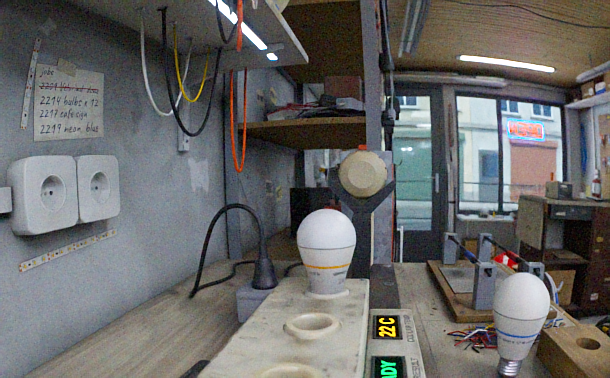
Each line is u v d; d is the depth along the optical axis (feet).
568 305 7.729
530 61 9.313
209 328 1.538
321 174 7.466
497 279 1.983
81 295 1.356
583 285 7.397
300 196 4.023
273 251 3.477
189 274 2.417
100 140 1.450
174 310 1.743
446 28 7.937
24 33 0.832
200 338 1.429
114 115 1.530
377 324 1.247
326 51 3.898
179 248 2.280
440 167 13.019
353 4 2.592
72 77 1.178
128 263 1.729
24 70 0.896
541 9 5.633
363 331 0.917
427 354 1.263
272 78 4.255
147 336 1.419
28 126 0.987
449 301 1.703
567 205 7.070
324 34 3.335
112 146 1.547
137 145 1.761
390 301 1.827
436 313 1.656
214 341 1.410
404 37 8.073
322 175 7.607
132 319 1.594
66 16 1.030
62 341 1.205
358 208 1.776
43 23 0.913
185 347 1.342
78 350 1.215
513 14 6.293
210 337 1.446
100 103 1.404
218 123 2.805
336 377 0.695
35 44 0.907
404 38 8.146
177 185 2.231
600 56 7.116
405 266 2.554
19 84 0.890
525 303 0.907
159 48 1.826
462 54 9.863
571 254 7.709
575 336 1.011
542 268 1.466
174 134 2.144
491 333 1.327
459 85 12.214
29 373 0.965
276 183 4.624
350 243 1.145
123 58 1.513
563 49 7.576
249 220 3.648
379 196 1.748
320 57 4.131
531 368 1.059
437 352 1.271
